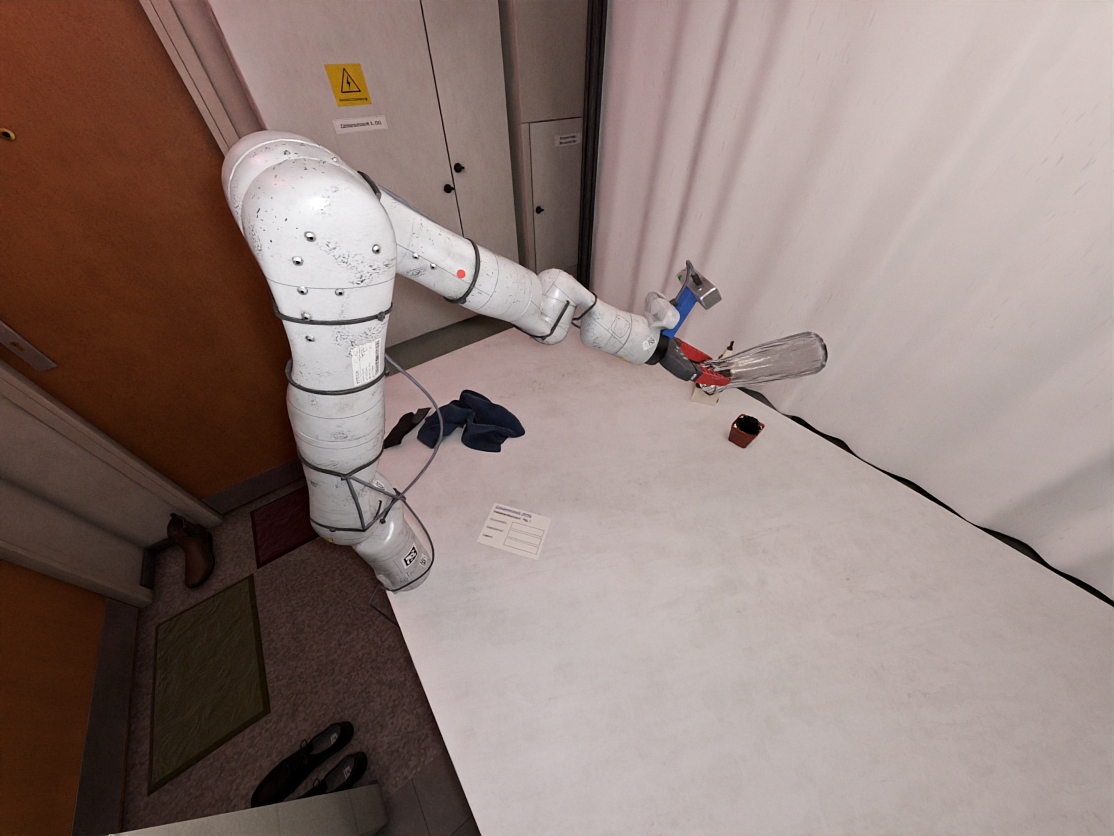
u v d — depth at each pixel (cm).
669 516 81.6
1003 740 53.1
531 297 41.6
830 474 88.7
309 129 100.7
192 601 146.3
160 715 119.1
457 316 165.7
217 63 94.9
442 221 137.2
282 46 88.9
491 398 112.0
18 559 109.6
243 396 149.1
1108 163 48.6
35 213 92.5
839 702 57.1
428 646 64.3
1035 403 64.4
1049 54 48.4
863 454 91.0
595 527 80.1
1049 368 61.1
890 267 71.6
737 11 72.9
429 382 118.5
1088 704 55.7
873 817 48.1
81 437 121.9
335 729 114.9
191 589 149.8
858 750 53.0
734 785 50.8
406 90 108.4
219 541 165.2
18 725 91.5
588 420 104.2
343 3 90.8
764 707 57.0
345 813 85.7
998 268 61.2
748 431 91.9
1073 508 66.5
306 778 108.5
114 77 88.0
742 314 103.2
